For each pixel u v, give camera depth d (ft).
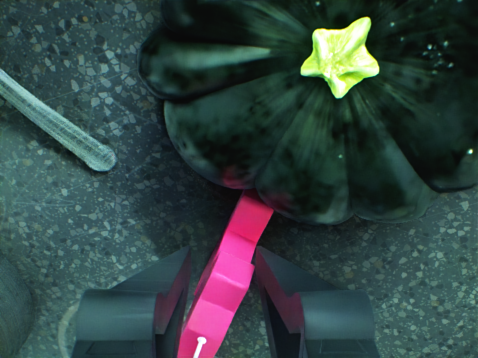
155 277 0.690
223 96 0.675
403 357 1.084
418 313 1.027
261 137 0.693
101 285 1.072
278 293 0.695
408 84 0.647
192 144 0.698
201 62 0.649
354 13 0.617
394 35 0.623
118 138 0.912
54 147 0.932
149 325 0.572
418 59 0.633
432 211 0.919
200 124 0.686
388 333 1.058
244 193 0.839
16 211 1.006
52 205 0.991
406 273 0.986
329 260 0.989
